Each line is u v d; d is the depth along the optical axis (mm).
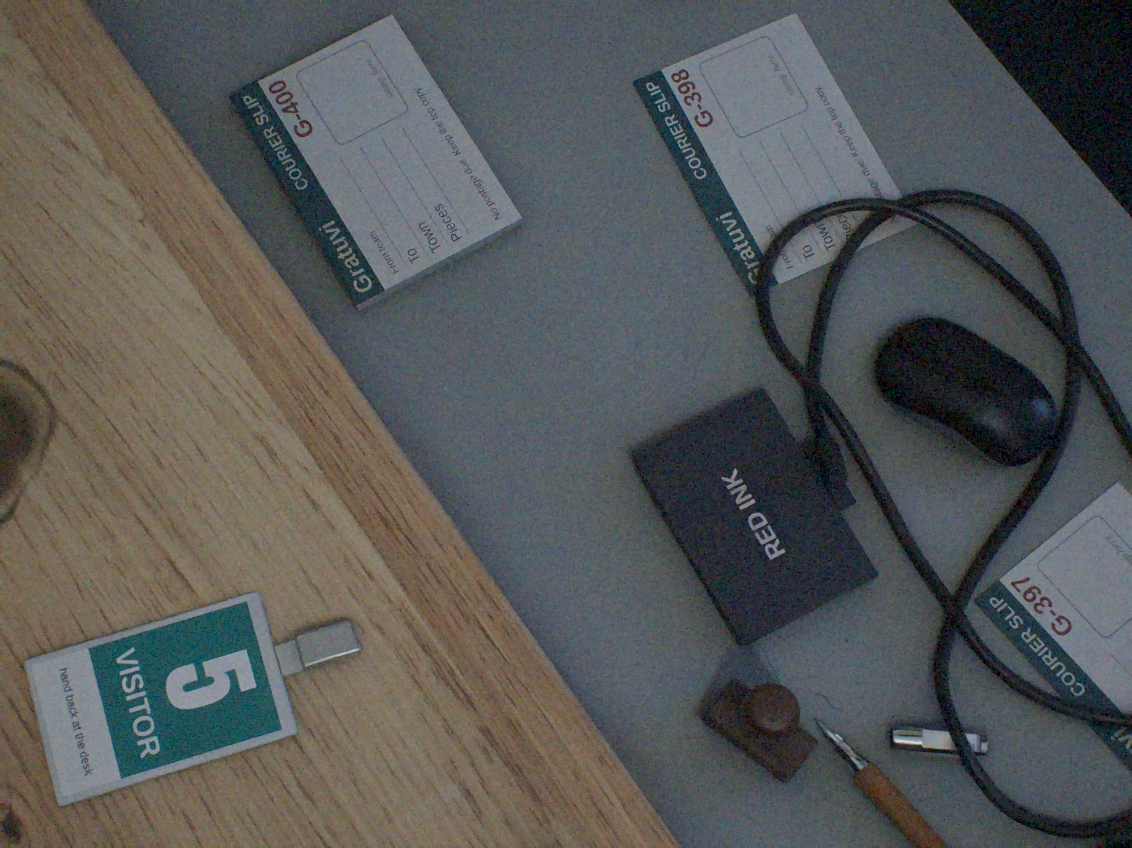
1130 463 1163
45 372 821
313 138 1207
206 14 1241
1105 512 1153
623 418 1167
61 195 845
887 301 1191
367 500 807
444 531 803
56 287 832
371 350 1177
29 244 838
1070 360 1174
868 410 1171
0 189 845
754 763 1109
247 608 790
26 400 817
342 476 810
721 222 1203
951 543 1147
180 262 836
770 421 1151
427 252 1186
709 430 1149
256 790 772
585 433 1164
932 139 1223
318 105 1213
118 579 796
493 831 769
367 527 804
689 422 1167
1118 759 1112
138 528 802
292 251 1195
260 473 810
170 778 773
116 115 856
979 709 1119
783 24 1243
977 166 1218
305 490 808
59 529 802
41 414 816
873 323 1187
